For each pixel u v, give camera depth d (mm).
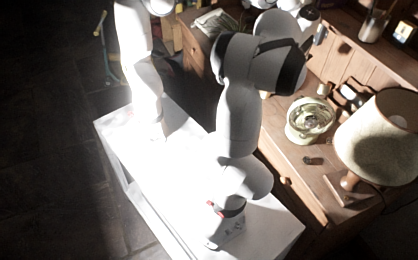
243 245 1039
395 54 1024
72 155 2197
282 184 1371
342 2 1214
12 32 3201
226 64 625
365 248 1679
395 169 809
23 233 1808
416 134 736
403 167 803
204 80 1911
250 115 616
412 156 780
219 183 933
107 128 1359
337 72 1416
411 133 737
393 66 978
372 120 795
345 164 890
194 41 1763
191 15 1913
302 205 1251
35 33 3211
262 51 595
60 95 2602
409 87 925
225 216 986
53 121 2406
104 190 2023
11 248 1748
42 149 2219
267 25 641
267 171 799
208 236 1015
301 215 1293
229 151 714
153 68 1074
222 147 723
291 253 1523
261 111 643
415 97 846
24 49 3015
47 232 1818
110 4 3698
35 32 3223
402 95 866
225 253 1019
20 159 2154
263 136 1380
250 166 791
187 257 1616
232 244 1040
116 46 3122
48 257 1724
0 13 3447
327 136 1289
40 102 2536
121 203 1965
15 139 2270
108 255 1746
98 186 2041
